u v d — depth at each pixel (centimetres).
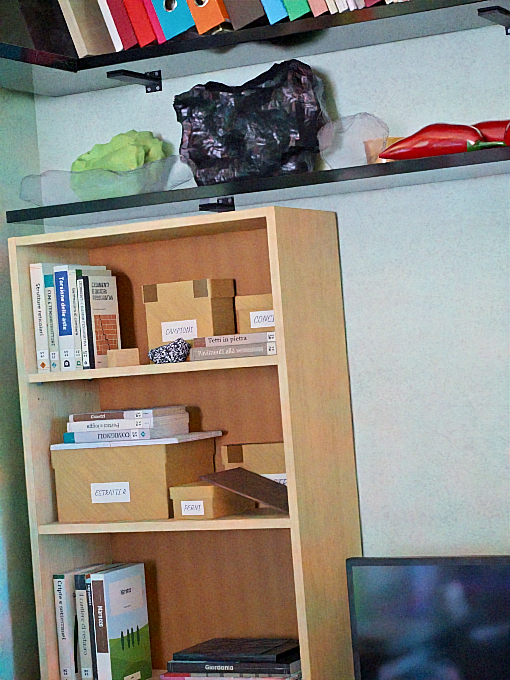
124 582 353.4
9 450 363.8
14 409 366.6
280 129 338.4
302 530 323.6
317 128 337.0
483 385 336.1
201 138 347.7
